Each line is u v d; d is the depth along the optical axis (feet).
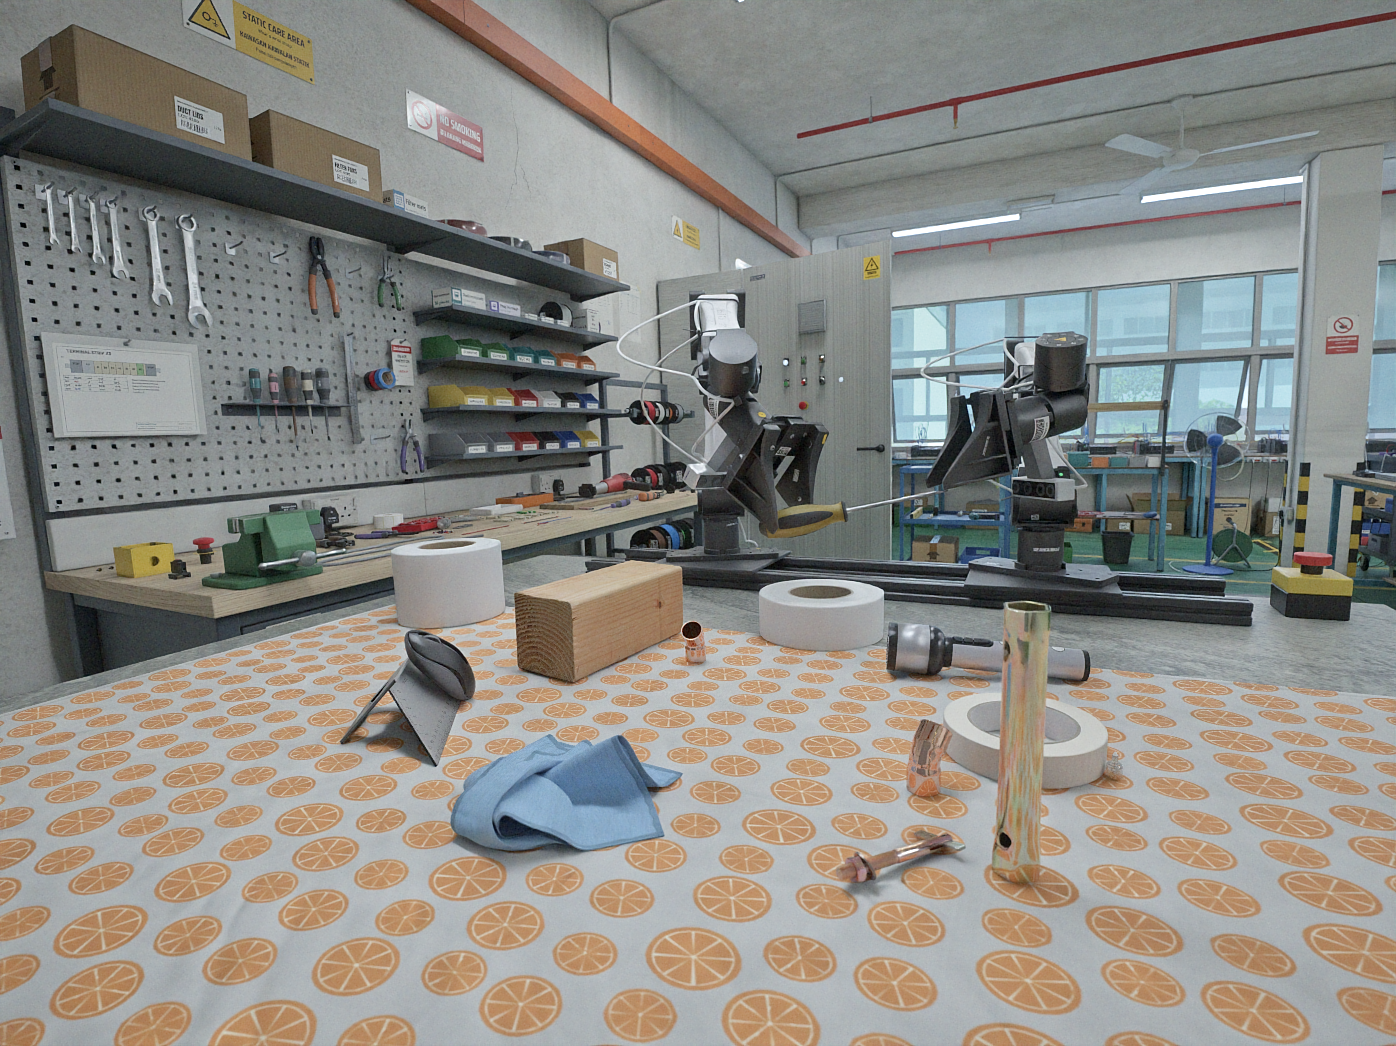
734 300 3.405
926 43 11.604
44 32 4.523
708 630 2.912
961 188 17.443
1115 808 1.447
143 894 1.249
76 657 4.708
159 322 5.055
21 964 1.066
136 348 4.864
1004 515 14.214
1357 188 13.966
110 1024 0.952
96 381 4.649
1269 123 14.481
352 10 6.685
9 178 4.214
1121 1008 0.939
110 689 2.373
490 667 2.519
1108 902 1.158
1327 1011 0.906
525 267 8.149
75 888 1.265
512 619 3.193
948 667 2.261
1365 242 14.033
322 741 1.916
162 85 4.404
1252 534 21.472
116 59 4.150
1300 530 15.213
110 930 1.150
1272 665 2.247
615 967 1.060
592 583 2.552
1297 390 15.330
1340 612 2.698
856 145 15.860
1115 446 21.959
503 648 2.748
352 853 1.378
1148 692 2.065
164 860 1.357
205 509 5.397
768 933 1.124
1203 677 2.172
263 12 5.894
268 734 1.970
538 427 9.209
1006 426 2.559
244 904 1.221
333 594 4.464
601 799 1.556
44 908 1.205
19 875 1.303
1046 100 13.750
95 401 4.648
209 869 1.327
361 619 3.273
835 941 1.100
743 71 12.412
